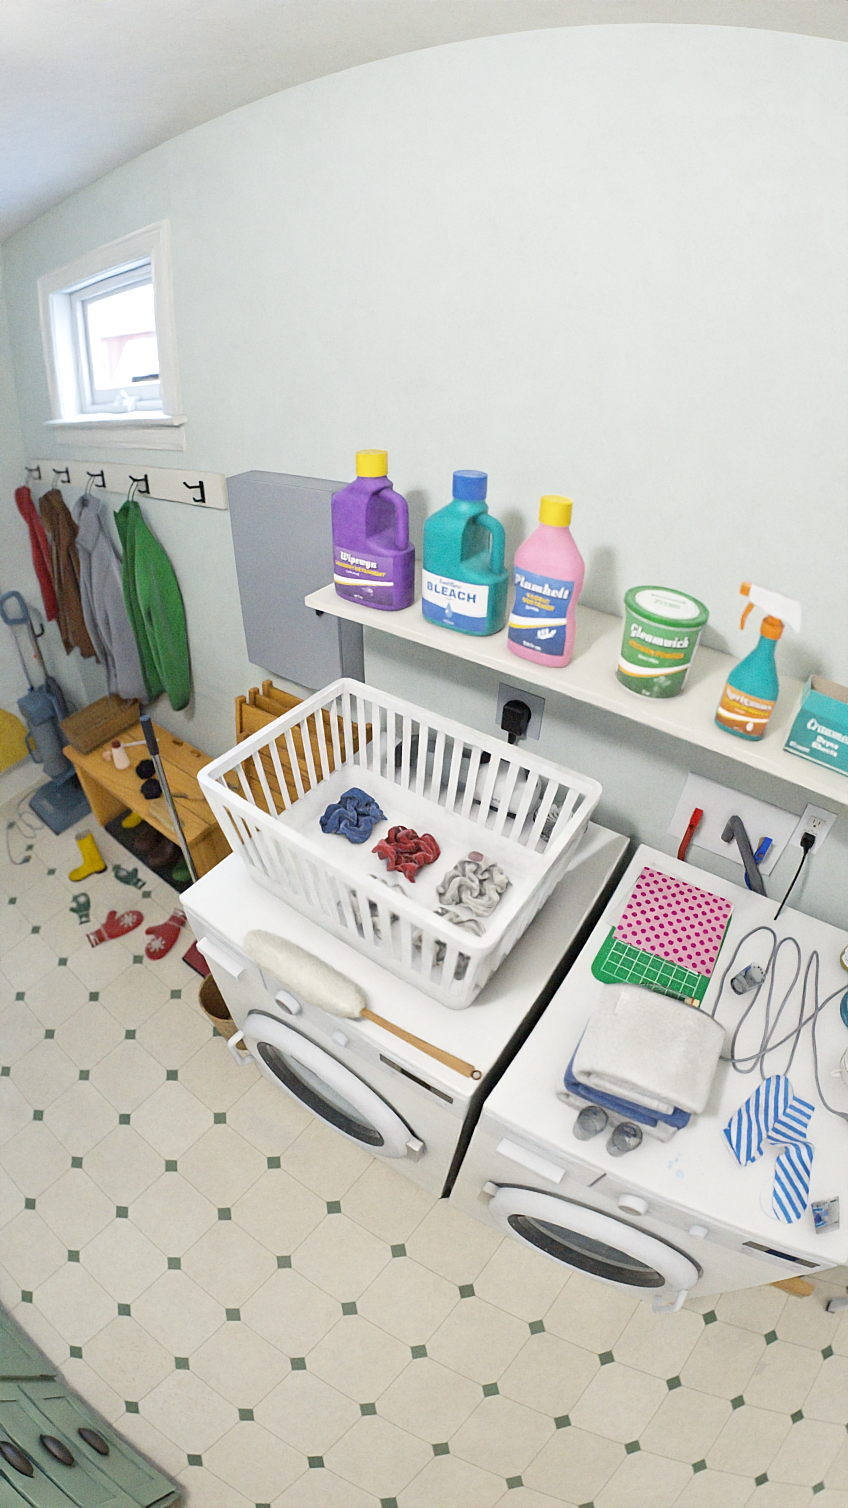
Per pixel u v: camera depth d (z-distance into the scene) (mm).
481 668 1405
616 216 730
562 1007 985
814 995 952
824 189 515
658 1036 786
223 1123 1621
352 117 819
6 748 2543
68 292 1632
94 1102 1619
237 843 1118
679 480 934
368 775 1380
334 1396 947
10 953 2047
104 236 1331
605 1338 1061
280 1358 1031
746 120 507
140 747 2389
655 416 898
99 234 1337
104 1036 1823
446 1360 1045
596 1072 761
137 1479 549
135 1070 1735
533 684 1342
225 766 1083
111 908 2279
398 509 1025
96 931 2155
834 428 728
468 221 864
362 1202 1442
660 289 768
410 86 726
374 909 1143
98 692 2874
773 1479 533
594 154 676
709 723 857
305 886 1198
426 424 1159
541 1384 966
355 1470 754
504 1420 881
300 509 1347
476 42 612
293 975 976
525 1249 1313
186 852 1720
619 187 694
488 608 1016
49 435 2029
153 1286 1160
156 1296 1136
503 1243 1333
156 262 1278
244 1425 844
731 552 942
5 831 2583
